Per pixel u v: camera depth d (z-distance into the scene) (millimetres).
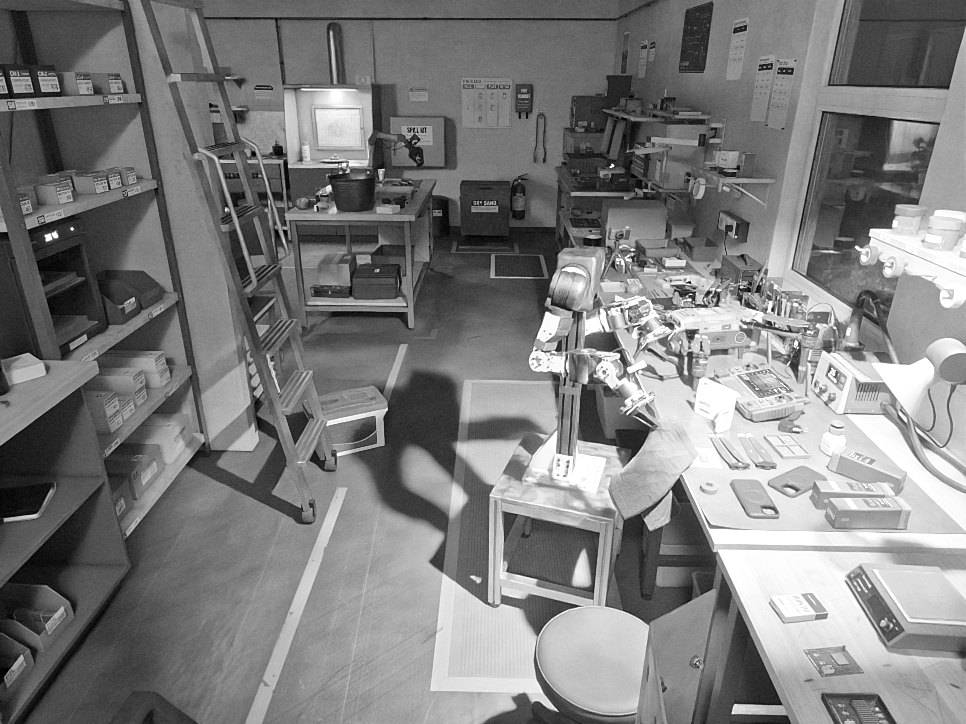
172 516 2806
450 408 3733
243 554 2585
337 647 2166
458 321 5065
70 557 2354
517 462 2324
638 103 5564
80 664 2098
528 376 4138
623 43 6793
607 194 5191
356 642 2185
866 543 1490
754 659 1888
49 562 2366
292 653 2142
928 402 1963
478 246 7315
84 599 2211
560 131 7511
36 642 1991
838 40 2700
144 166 2748
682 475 1747
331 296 4939
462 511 2843
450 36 7150
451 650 2153
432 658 2126
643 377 2306
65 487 2151
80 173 2489
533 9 7028
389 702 1976
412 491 2983
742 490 1655
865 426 1992
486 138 7561
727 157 3119
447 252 7060
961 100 1841
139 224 2847
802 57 2804
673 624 785
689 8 4470
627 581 2456
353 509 2857
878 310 2040
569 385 2114
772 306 2741
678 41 4730
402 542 2656
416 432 3479
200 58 2654
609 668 1528
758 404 2014
